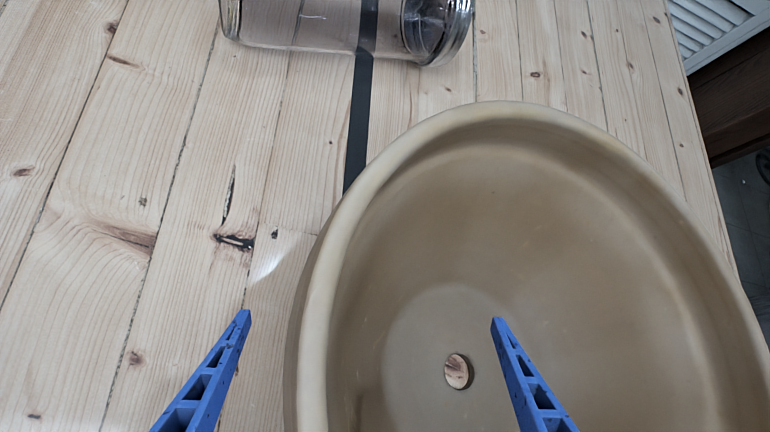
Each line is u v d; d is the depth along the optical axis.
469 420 0.287
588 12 0.551
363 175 0.177
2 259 0.221
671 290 0.283
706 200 0.516
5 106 0.245
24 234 0.229
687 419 0.264
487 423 0.291
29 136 0.245
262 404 0.248
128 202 0.255
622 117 0.502
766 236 2.277
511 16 0.478
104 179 0.254
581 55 0.510
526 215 0.297
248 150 0.297
